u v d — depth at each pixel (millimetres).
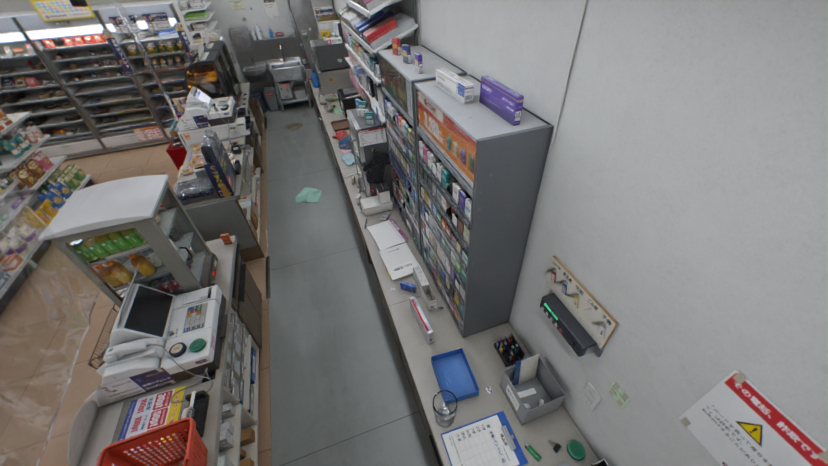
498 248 1531
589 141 1072
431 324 2005
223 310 2067
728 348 820
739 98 676
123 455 1373
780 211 659
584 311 1288
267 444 2255
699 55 724
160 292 1959
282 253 3649
